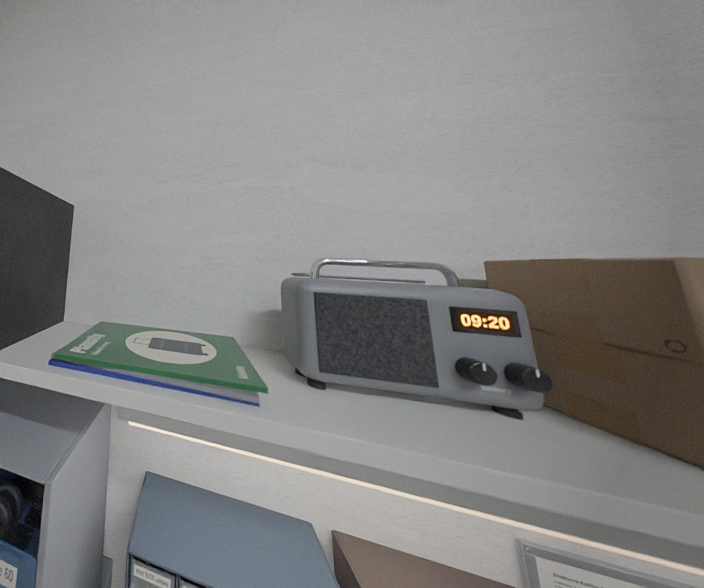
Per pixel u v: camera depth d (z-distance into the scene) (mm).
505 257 407
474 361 280
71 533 368
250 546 379
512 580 349
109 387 309
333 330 324
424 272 433
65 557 352
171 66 655
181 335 477
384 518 396
